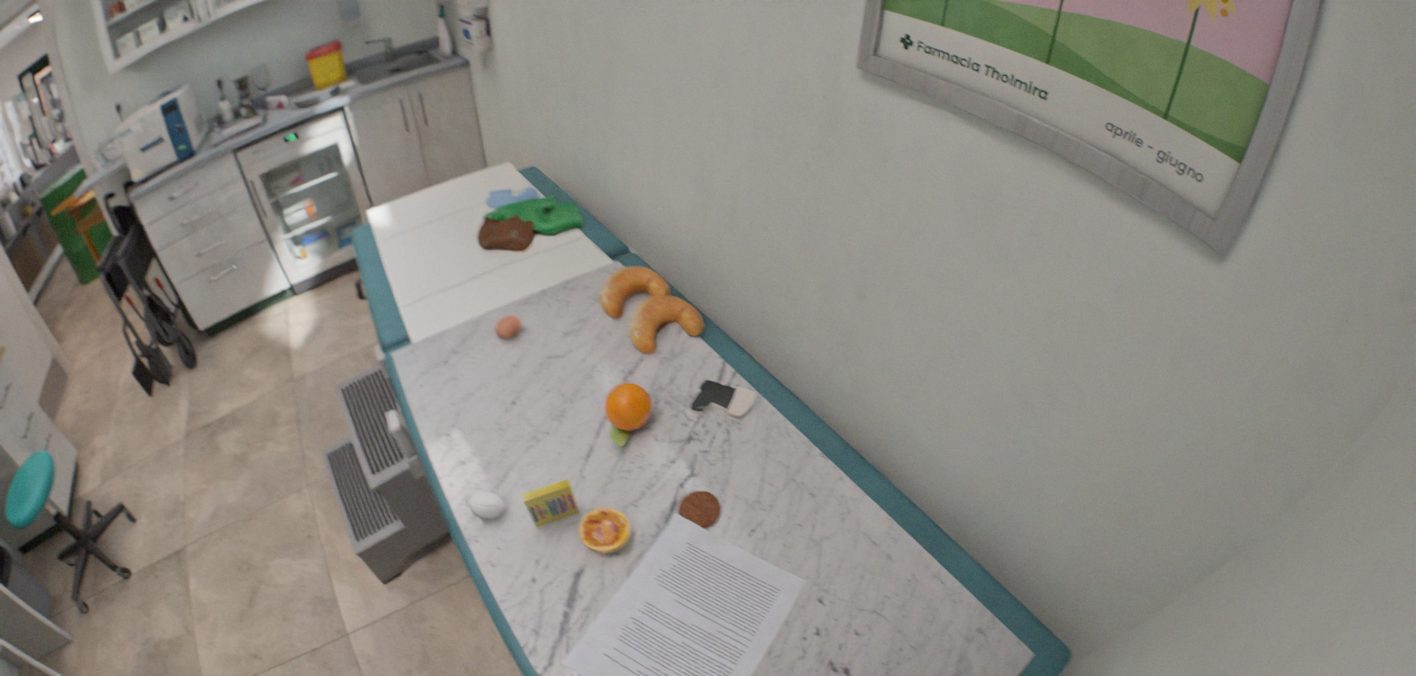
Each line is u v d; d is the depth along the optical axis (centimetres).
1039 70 45.9
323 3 192.0
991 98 52.3
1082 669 64.6
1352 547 20.0
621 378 101.4
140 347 163.6
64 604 94.2
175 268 172.5
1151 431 50.6
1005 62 48.7
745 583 73.3
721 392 98.2
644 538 78.2
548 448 89.4
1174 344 45.2
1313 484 32.4
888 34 59.0
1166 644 44.4
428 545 145.1
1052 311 57.7
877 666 63.9
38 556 102.0
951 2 49.9
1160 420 49.2
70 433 152.0
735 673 63.7
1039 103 47.8
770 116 84.0
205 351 199.8
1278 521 36.8
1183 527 49.1
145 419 166.2
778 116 82.6
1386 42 13.1
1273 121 26.9
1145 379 49.6
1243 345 37.9
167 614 109.6
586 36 120.6
